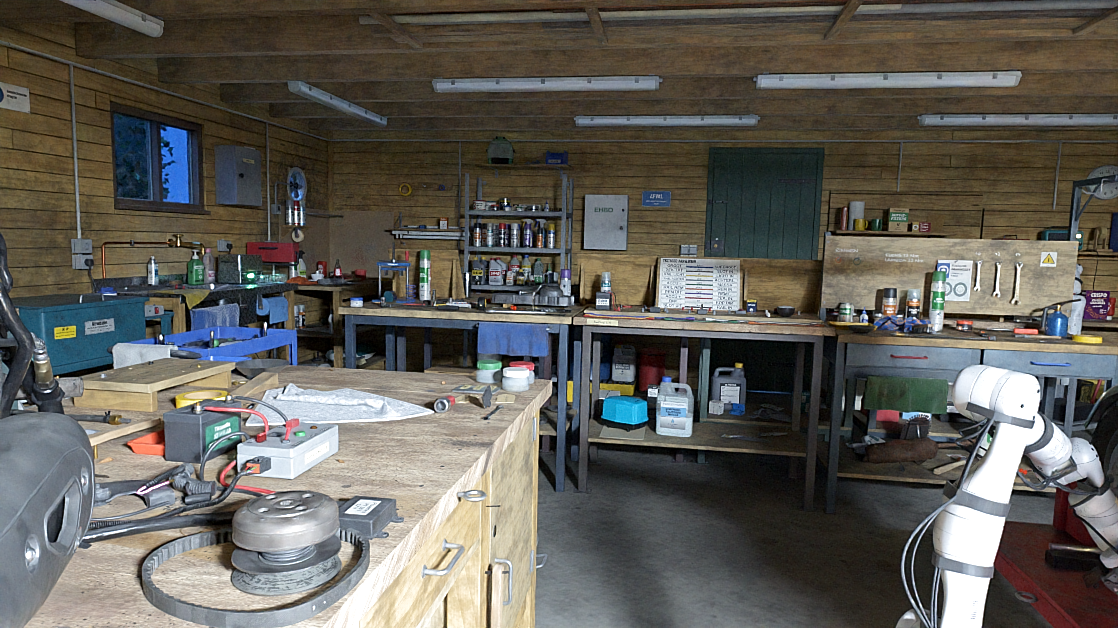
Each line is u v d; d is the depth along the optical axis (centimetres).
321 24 349.3
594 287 405.5
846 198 570.3
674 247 601.5
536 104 514.8
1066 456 122.4
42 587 54.4
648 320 332.0
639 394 583.1
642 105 502.6
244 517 76.9
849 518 326.0
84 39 371.2
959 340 310.9
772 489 362.4
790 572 270.3
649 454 417.5
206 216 482.0
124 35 367.2
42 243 358.4
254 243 515.0
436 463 122.0
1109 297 526.4
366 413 153.5
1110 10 270.9
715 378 417.0
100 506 99.3
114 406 153.3
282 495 82.8
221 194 489.2
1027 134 548.6
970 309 352.5
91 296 352.3
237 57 421.8
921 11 279.2
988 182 556.6
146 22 297.0
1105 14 274.0
